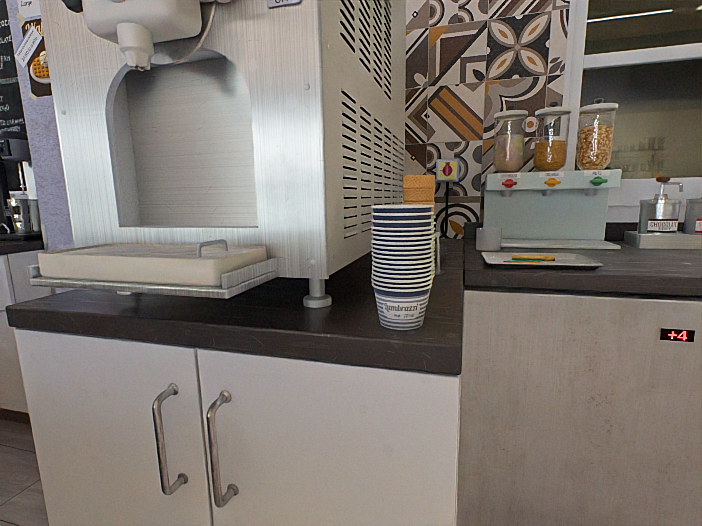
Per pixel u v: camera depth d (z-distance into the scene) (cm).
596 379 86.8
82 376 66.0
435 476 50.6
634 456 87.4
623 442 87.5
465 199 158.6
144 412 63.3
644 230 126.4
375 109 83.0
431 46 152.2
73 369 66.3
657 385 83.6
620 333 83.8
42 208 178.5
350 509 55.3
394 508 53.2
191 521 64.7
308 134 53.7
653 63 137.5
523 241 138.3
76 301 69.9
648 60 135.6
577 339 86.5
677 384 82.4
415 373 48.9
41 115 169.1
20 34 164.6
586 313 85.0
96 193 66.0
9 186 228.1
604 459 89.4
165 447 63.4
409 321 51.7
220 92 61.7
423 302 51.9
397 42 106.0
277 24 52.2
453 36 149.4
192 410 60.4
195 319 58.1
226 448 59.8
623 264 96.8
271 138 55.3
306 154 54.3
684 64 547.1
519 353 90.6
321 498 56.4
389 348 48.8
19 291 173.0
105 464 68.2
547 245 128.6
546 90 143.9
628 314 82.7
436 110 155.8
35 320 66.2
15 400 181.0
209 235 61.1
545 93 144.1
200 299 69.8
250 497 60.1
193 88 62.9
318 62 51.5
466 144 154.9
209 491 63.1
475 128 152.9
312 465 55.8
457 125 154.6
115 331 61.5
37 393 70.0
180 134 65.1
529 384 91.2
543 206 140.8
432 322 54.8
